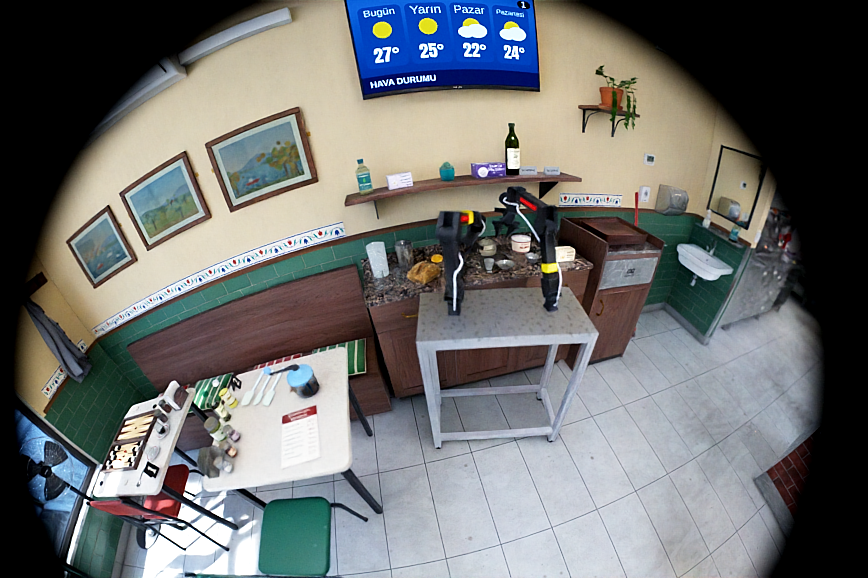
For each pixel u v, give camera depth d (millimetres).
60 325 1142
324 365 1367
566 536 1283
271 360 1984
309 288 1705
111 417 1593
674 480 1321
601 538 1226
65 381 1166
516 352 1904
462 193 1504
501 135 1266
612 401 1822
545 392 1811
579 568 1148
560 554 1224
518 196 1064
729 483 1169
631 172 1439
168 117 794
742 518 988
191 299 1589
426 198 1498
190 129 893
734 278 1497
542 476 1553
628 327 1849
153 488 946
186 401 1335
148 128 783
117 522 1356
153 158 912
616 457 1531
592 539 1236
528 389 1856
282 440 1075
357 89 997
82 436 1256
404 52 841
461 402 2027
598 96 1066
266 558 985
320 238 1546
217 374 1961
